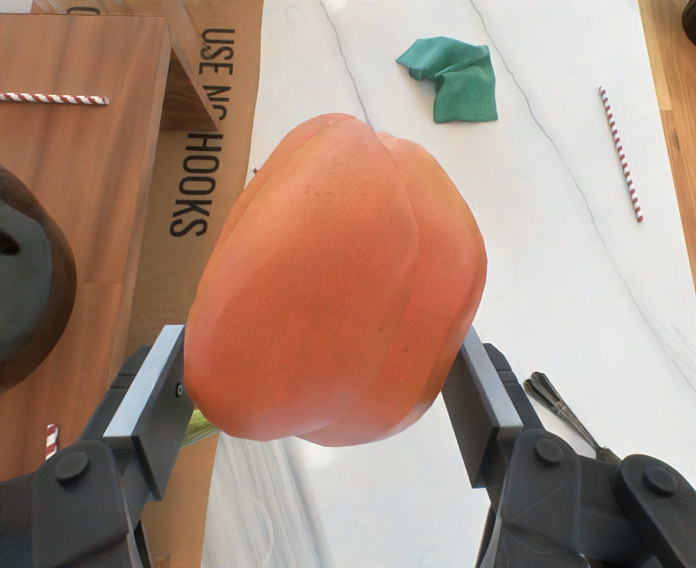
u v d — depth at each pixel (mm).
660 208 507
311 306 78
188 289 473
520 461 75
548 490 71
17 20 376
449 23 574
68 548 59
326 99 541
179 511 416
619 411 446
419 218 84
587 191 512
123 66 365
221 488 423
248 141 522
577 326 469
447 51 522
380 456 432
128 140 346
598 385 453
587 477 79
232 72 548
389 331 85
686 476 431
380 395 90
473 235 90
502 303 475
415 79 551
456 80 514
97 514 63
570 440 438
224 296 81
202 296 87
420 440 437
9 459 283
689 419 445
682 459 435
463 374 101
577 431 435
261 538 412
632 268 487
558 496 70
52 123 350
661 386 453
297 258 77
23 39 371
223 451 432
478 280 91
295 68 553
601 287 481
